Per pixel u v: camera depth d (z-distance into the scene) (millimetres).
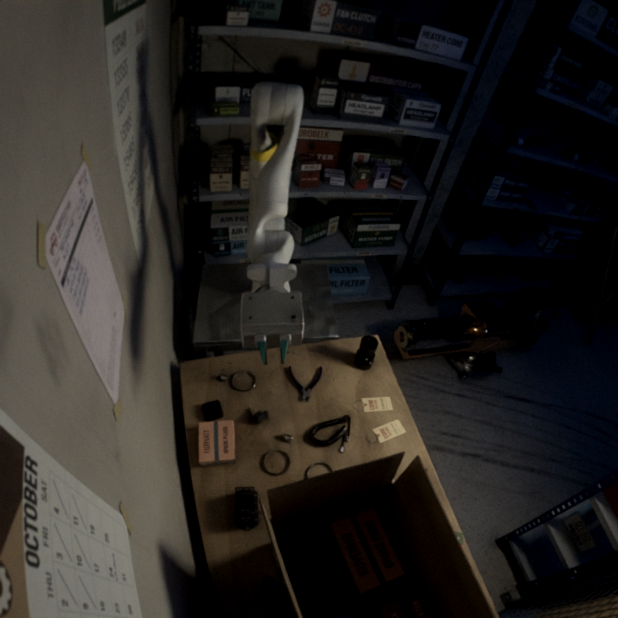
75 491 286
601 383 2964
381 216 2106
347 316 2504
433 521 701
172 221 1299
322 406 1078
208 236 1843
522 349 2864
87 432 346
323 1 988
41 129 225
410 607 741
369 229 2055
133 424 542
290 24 1099
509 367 2714
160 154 969
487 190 2060
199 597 712
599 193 3053
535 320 2407
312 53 1455
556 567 1848
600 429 2681
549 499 2228
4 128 166
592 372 2999
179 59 1209
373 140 1913
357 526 851
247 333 641
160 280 971
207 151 1663
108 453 403
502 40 1462
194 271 2259
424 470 702
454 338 2189
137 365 624
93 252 407
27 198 221
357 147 1806
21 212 213
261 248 756
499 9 1309
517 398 2579
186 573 665
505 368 2696
